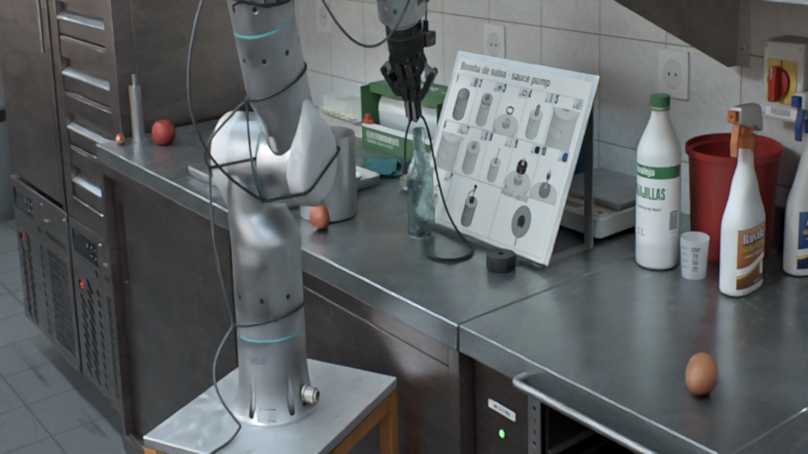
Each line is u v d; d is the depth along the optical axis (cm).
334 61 343.8
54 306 411.9
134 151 309.4
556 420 178.0
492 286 200.1
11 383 421.7
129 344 330.9
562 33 258.0
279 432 183.9
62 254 393.6
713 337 175.1
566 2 255.5
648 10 199.0
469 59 238.9
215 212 258.0
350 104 317.8
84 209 366.0
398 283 203.8
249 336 184.8
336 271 215.1
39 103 390.3
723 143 215.8
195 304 284.4
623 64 243.5
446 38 295.0
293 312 184.9
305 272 226.5
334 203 238.8
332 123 324.1
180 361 298.7
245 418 186.9
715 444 143.9
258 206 181.3
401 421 204.3
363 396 194.8
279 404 186.0
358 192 260.8
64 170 377.7
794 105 191.7
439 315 188.7
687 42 207.5
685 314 184.2
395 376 203.8
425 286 201.7
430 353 192.8
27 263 433.8
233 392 198.7
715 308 185.9
